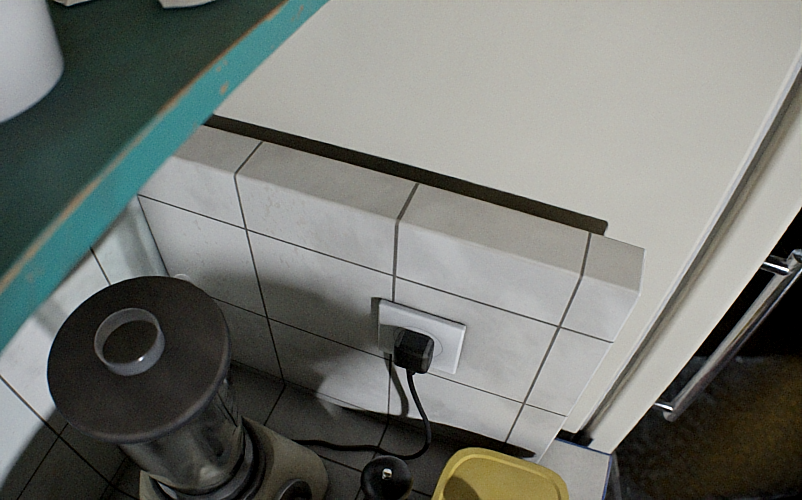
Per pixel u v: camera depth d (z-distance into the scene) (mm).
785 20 330
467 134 491
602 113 432
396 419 753
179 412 373
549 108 445
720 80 378
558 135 460
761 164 419
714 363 647
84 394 373
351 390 734
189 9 318
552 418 622
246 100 545
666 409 746
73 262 223
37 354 497
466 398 650
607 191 483
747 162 427
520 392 604
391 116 503
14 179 221
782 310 2042
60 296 511
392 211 484
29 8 232
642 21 369
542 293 480
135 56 284
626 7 366
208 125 588
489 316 526
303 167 513
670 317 571
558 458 751
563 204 510
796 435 1337
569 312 486
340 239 518
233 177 505
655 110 414
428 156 523
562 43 402
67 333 403
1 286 188
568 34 396
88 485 622
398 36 443
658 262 519
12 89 240
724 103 389
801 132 380
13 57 233
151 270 651
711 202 453
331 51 473
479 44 426
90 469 620
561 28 394
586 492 721
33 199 214
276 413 771
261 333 705
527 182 506
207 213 559
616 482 1261
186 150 521
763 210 439
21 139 238
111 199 236
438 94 471
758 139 410
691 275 531
